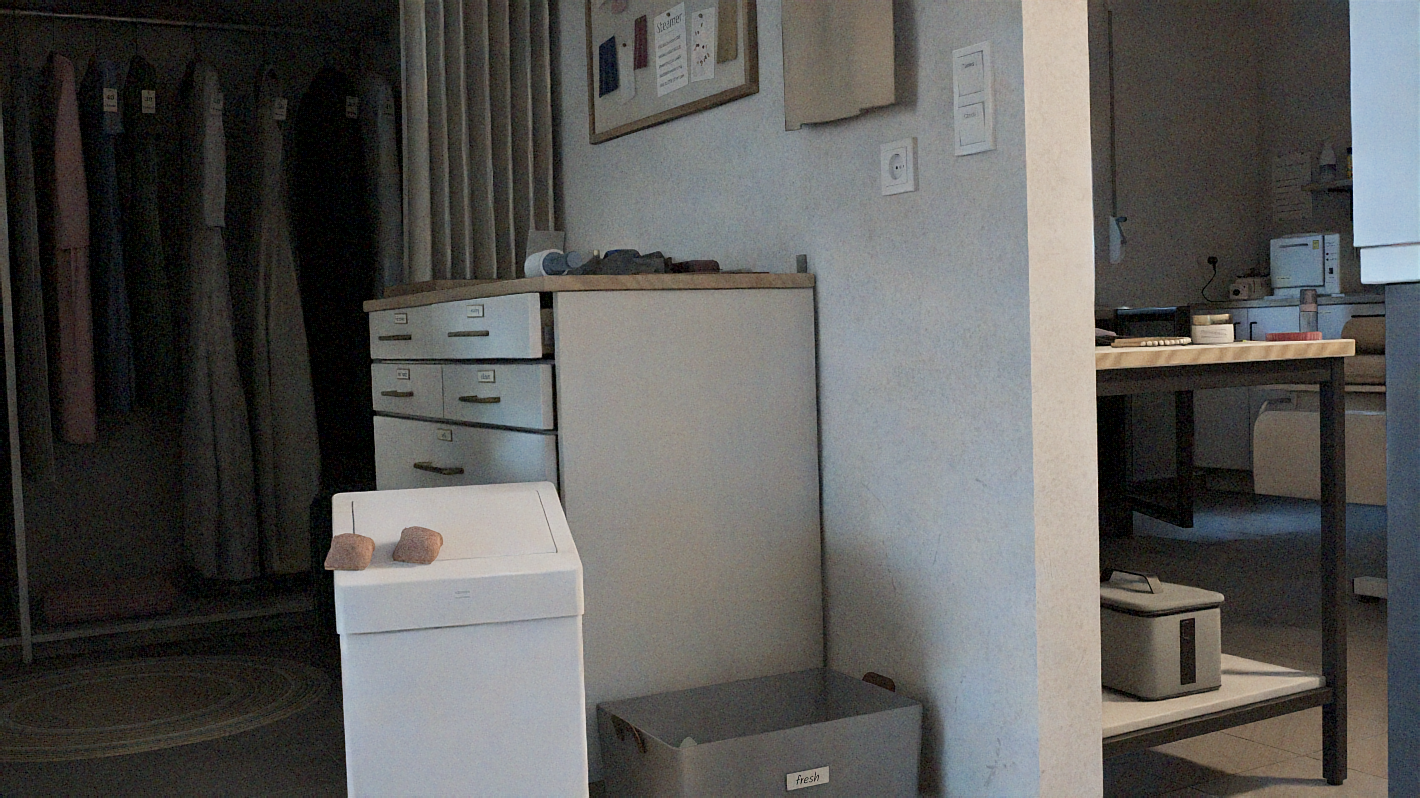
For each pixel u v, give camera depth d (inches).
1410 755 35.34
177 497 173.23
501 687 66.29
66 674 138.16
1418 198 33.72
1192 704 87.90
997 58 77.04
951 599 83.06
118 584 154.40
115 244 150.89
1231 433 252.08
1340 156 252.07
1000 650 79.42
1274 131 264.23
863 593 90.97
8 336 143.10
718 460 90.20
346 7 166.43
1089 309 77.98
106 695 129.10
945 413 82.66
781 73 96.29
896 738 81.89
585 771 67.56
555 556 67.81
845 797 80.59
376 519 70.01
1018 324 76.71
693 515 89.41
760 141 99.16
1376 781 94.06
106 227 152.14
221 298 156.15
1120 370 82.75
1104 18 247.49
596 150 123.12
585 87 124.47
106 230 152.15
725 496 90.52
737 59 100.25
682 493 88.99
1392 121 34.20
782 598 92.84
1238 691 90.56
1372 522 211.68
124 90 162.94
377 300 114.65
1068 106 76.86
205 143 153.82
